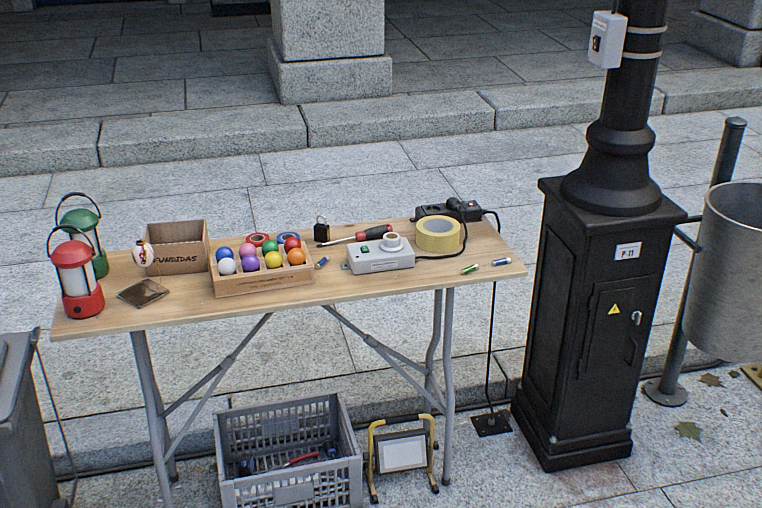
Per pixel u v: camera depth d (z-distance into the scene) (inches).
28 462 74.13
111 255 76.40
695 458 94.77
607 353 84.78
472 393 101.68
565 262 81.28
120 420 95.01
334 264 74.94
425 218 79.15
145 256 66.17
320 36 174.50
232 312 68.00
